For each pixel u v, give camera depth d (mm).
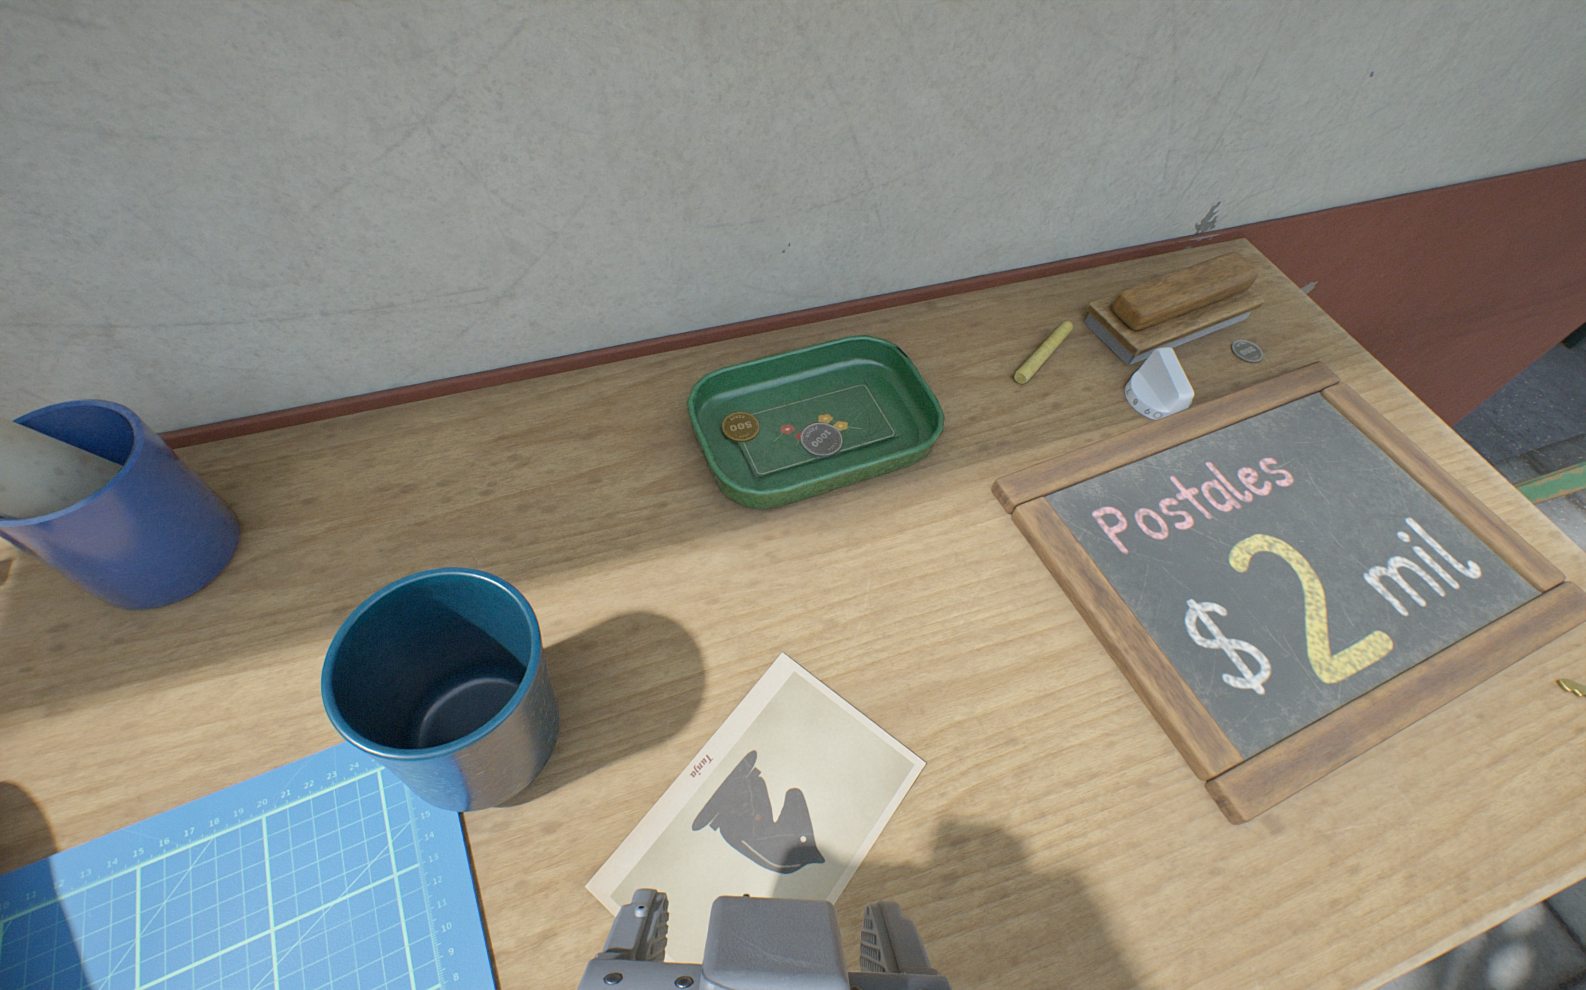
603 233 443
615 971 187
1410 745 397
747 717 382
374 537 429
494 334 475
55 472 356
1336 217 678
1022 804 367
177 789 346
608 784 360
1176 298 536
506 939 321
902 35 407
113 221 349
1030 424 512
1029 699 398
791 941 167
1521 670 427
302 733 364
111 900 317
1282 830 367
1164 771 380
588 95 376
